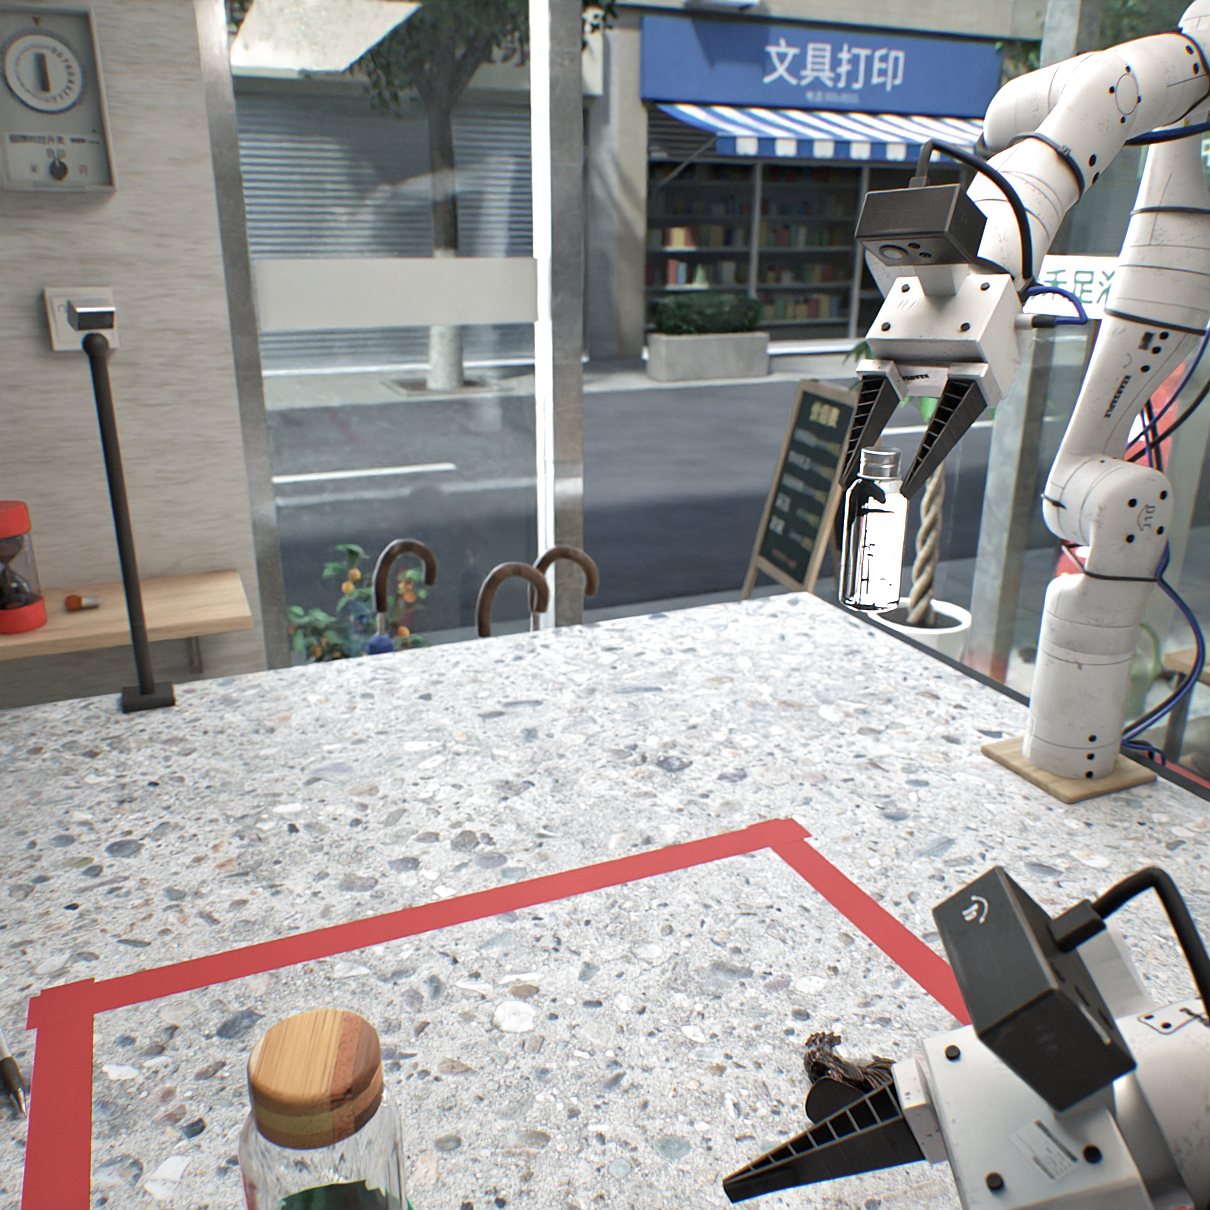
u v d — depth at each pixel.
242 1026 0.779
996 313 0.694
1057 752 1.117
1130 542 1.026
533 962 0.848
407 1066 0.742
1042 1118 0.387
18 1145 0.677
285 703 1.312
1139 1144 0.377
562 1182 0.652
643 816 1.061
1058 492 1.069
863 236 0.689
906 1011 0.796
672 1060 0.748
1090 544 1.035
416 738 1.222
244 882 0.951
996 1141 0.387
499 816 1.060
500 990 0.817
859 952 0.861
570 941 0.873
